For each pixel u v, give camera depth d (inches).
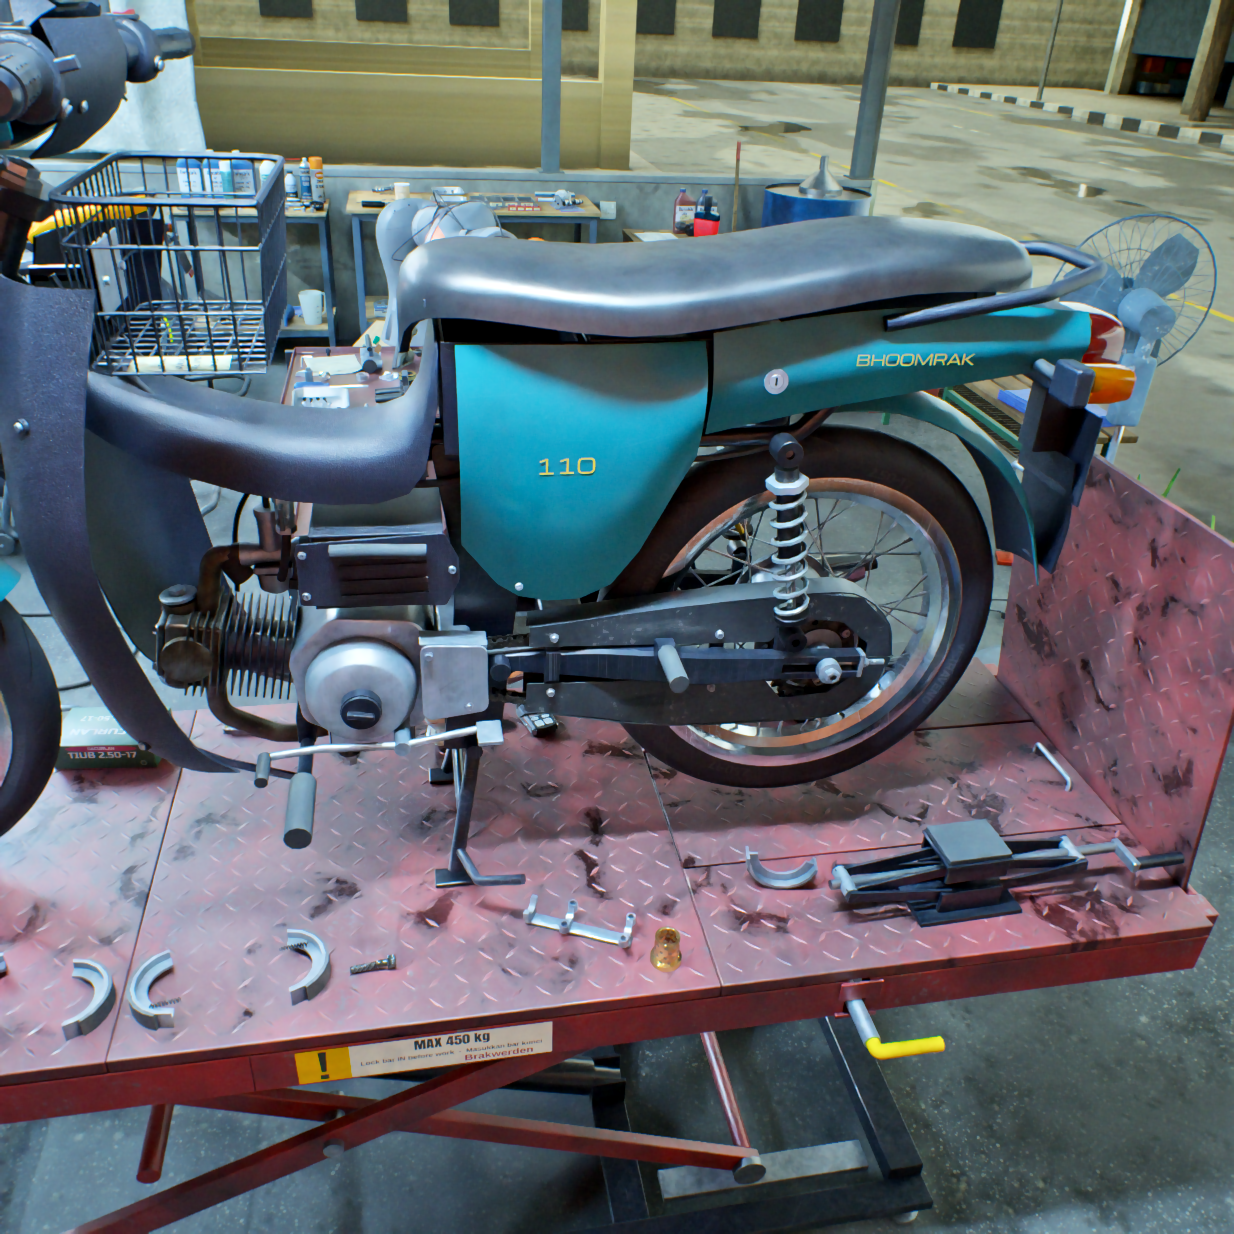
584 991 50.72
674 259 45.23
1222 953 91.21
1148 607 57.62
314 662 49.84
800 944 53.87
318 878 56.33
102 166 42.49
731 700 54.82
